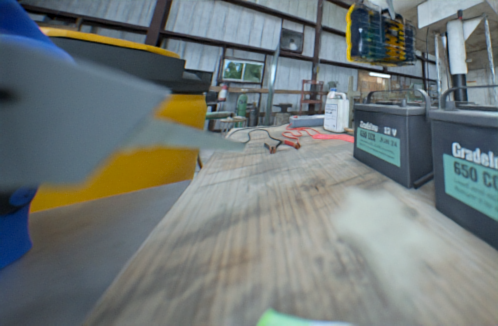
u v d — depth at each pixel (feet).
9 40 0.206
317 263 0.649
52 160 0.226
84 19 9.454
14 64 0.207
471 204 0.820
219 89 12.635
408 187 1.193
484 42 7.514
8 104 0.203
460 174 0.881
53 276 0.769
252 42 14.947
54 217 1.130
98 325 0.462
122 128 0.276
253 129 3.232
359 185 1.239
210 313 0.493
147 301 0.518
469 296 0.551
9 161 0.203
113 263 0.834
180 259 0.652
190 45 12.379
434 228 0.840
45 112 0.223
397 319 0.489
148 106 0.302
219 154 1.821
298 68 17.280
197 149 3.680
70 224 1.073
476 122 0.836
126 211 1.203
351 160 1.735
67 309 0.654
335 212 0.940
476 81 8.567
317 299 0.533
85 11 9.752
